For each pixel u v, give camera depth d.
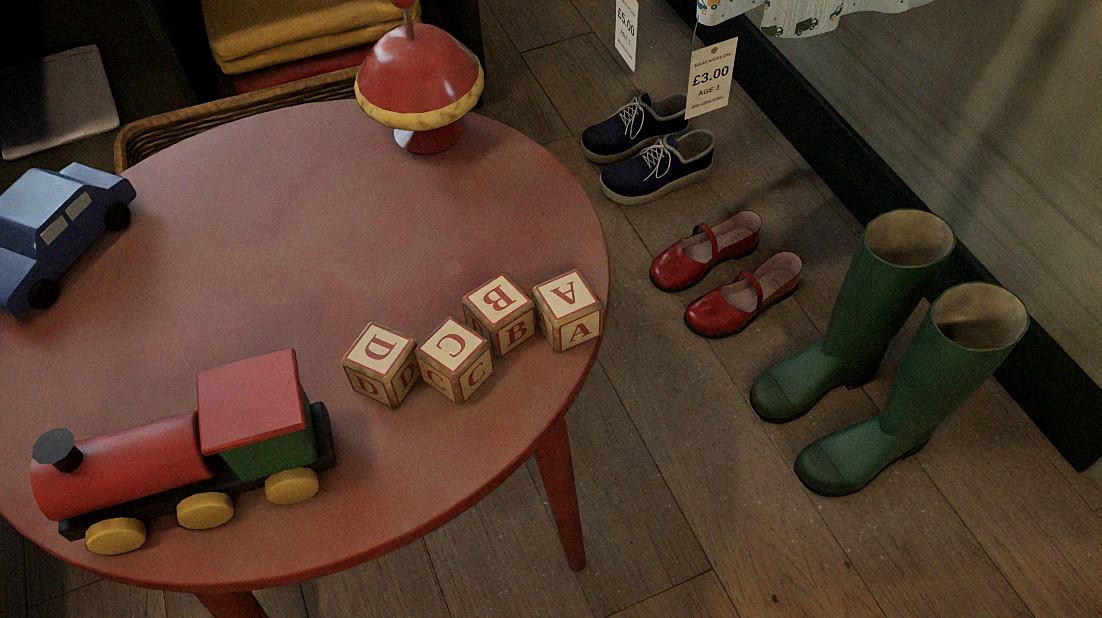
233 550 0.537
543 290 0.601
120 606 0.978
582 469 1.064
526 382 0.603
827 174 1.323
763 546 0.999
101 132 1.314
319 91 1.228
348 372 0.578
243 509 0.553
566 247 0.677
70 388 0.611
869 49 1.151
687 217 1.307
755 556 0.992
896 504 1.025
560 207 0.702
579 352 0.617
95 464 0.497
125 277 0.671
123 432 0.511
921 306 1.196
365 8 1.269
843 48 1.203
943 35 1.018
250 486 0.539
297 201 0.715
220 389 0.505
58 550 0.540
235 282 0.665
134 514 0.523
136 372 0.618
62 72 1.390
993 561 0.981
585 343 0.622
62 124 1.315
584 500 1.039
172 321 0.644
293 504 0.554
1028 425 1.082
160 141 1.198
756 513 1.023
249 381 0.508
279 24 1.246
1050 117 0.914
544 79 1.511
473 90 0.694
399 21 1.304
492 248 0.678
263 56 1.267
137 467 0.499
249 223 0.702
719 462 1.064
